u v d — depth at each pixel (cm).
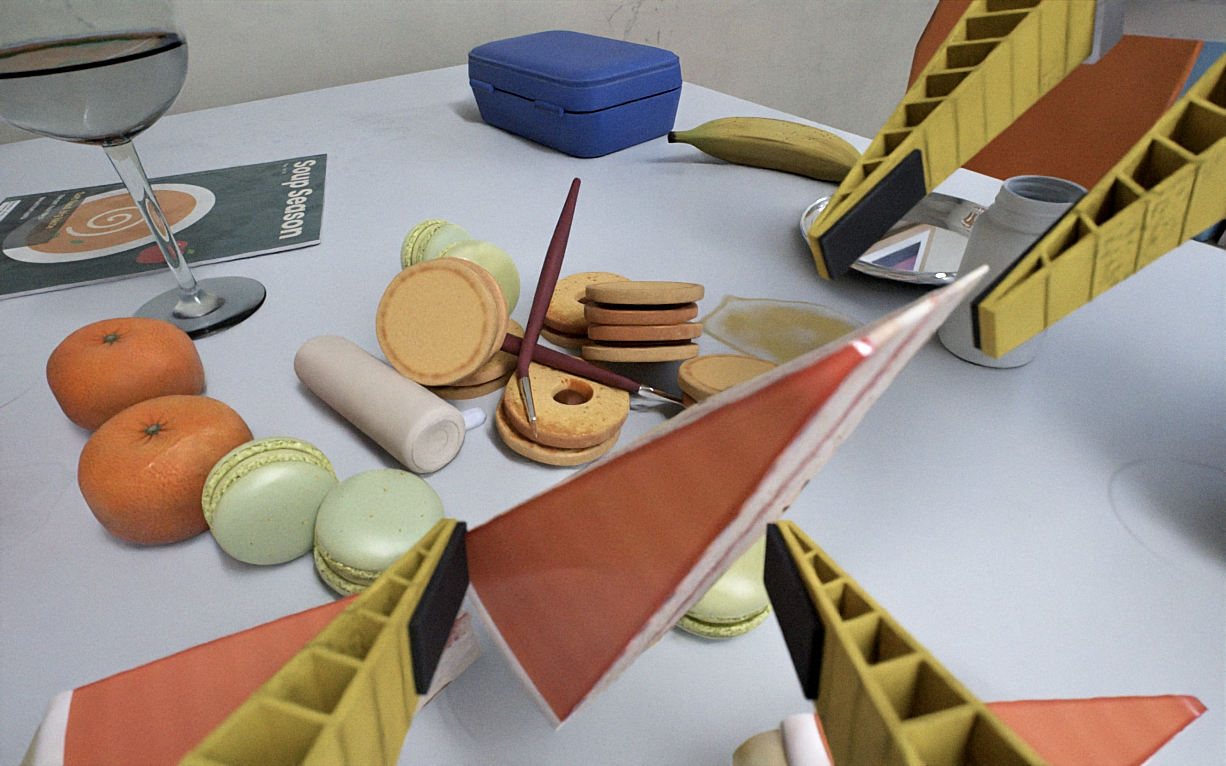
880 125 151.7
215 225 50.8
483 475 28.6
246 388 34.4
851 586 10.3
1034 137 87.7
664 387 32.9
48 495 28.8
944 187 51.2
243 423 27.2
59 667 22.3
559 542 10.8
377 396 28.3
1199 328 34.9
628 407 29.4
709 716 20.0
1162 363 32.7
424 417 26.9
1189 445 28.2
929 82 15.6
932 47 100.5
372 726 8.5
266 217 51.5
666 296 29.5
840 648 9.0
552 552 11.0
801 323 36.9
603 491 9.7
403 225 50.1
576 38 67.2
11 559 26.1
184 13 76.2
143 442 24.7
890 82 146.0
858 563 24.2
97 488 23.8
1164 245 12.2
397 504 23.1
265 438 24.4
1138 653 21.0
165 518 24.5
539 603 11.6
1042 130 86.6
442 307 29.8
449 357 29.7
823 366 7.1
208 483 23.4
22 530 27.3
